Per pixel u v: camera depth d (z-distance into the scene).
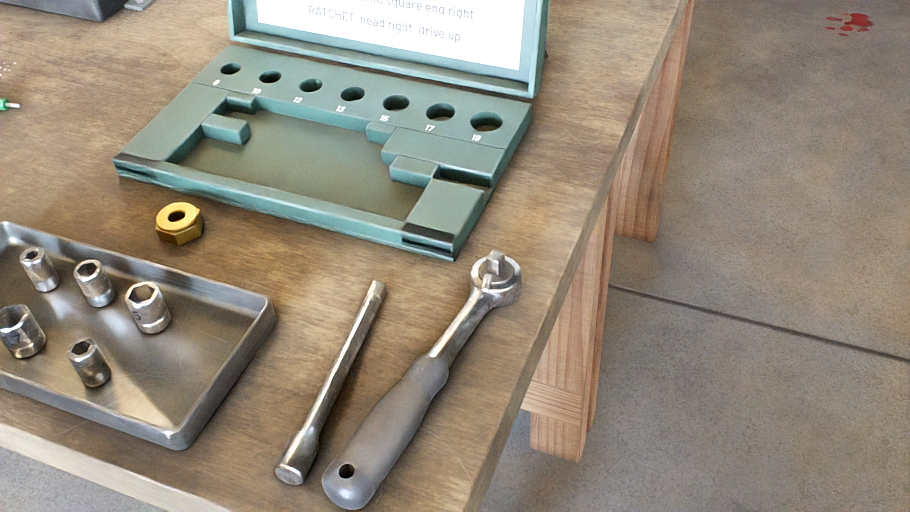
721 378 1.554
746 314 1.653
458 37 0.711
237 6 0.769
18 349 0.548
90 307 0.583
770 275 1.719
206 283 0.570
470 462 0.487
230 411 0.521
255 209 0.643
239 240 0.625
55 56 0.813
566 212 0.626
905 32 2.285
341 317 0.568
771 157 1.968
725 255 1.764
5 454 1.528
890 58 2.208
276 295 0.585
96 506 1.446
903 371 1.543
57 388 0.537
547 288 0.576
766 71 2.201
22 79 0.788
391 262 0.601
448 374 0.518
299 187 0.656
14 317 0.555
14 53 0.820
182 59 0.798
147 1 0.868
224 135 0.695
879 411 1.489
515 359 0.536
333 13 0.745
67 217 0.653
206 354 0.549
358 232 0.614
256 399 0.526
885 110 2.063
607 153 0.670
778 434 1.468
